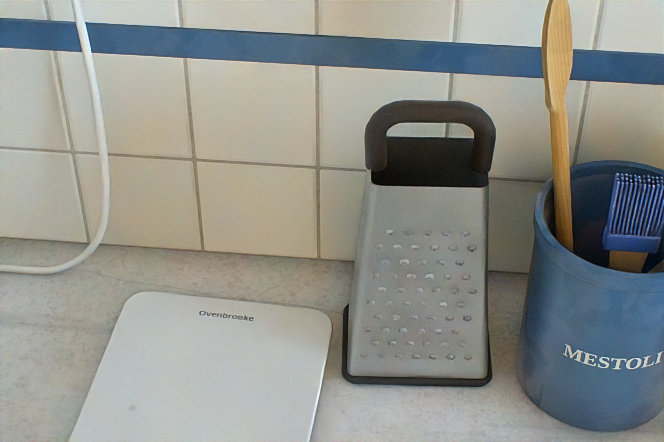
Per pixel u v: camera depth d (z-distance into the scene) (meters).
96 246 0.984
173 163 0.960
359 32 0.861
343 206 0.971
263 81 0.898
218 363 0.900
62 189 0.990
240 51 0.878
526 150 0.915
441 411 0.888
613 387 0.839
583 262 0.775
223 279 0.996
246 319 0.935
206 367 0.897
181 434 0.849
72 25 0.878
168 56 0.887
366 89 0.893
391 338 0.880
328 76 0.889
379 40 0.860
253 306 0.946
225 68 0.894
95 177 0.978
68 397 0.898
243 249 1.014
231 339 0.919
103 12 0.872
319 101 0.905
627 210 0.765
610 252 0.793
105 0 0.865
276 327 0.929
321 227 0.989
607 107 0.882
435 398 0.898
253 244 1.009
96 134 0.948
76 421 0.858
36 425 0.878
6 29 0.886
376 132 0.794
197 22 0.870
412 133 0.916
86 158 0.965
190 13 0.865
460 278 0.843
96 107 0.899
